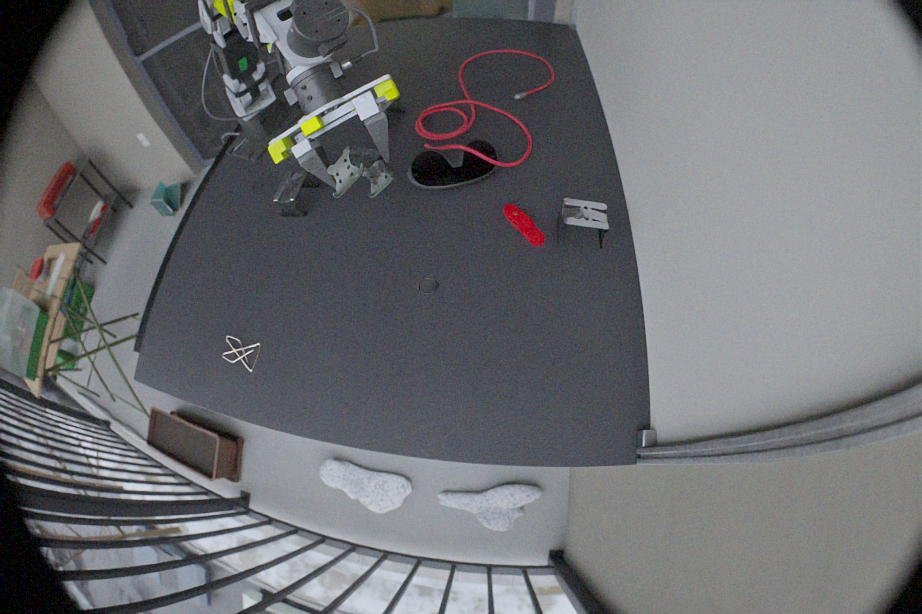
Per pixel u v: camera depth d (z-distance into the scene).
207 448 0.916
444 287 0.443
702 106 0.266
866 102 0.079
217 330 0.415
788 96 0.146
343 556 0.742
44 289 0.522
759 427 0.185
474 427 0.373
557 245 0.470
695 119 0.283
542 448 0.363
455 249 0.467
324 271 0.453
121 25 0.581
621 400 0.383
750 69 0.180
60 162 0.921
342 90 0.324
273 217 0.496
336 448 1.067
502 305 0.433
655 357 0.383
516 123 0.579
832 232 0.129
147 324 0.415
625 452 0.358
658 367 0.372
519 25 0.790
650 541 0.441
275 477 1.006
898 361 0.075
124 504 0.399
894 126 0.064
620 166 0.528
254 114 0.526
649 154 0.410
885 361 0.085
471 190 0.510
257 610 0.335
